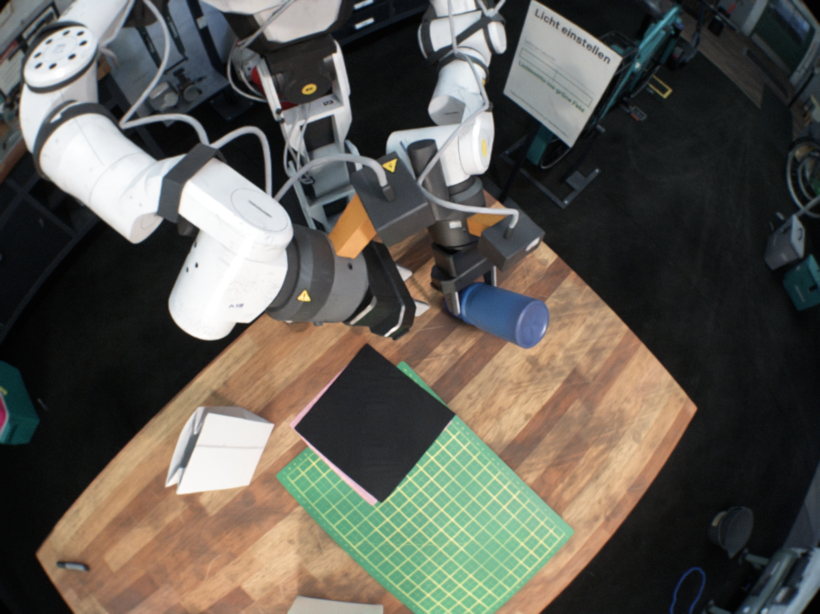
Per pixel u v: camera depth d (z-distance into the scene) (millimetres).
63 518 499
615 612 1149
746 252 1747
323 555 539
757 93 2484
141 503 539
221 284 256
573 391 639
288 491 571
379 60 2040
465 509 570
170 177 211
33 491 1159
